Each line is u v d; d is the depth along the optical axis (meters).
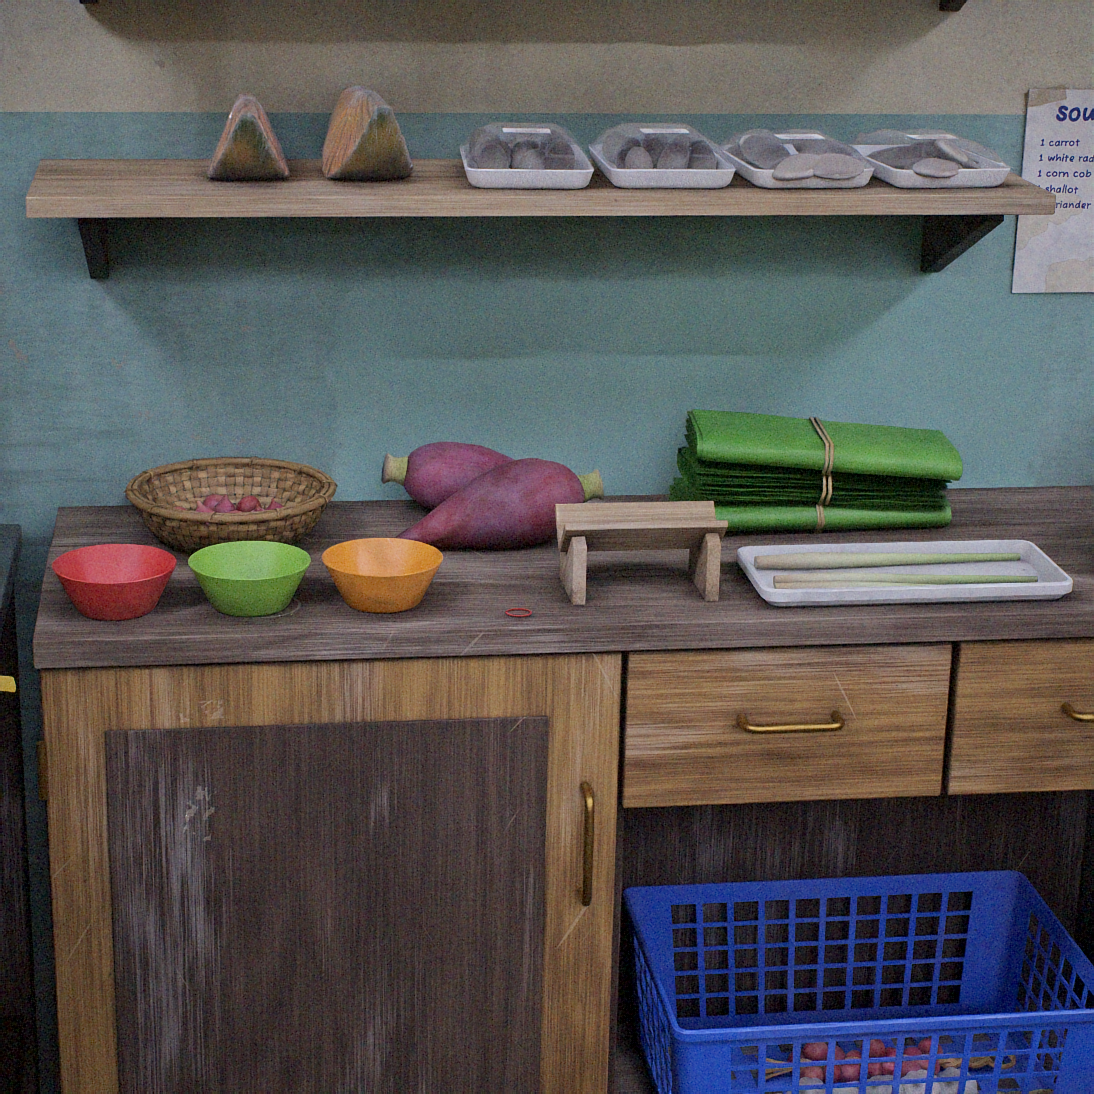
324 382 2.690
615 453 2.767
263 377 2.678
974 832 2.974
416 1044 2.470
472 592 2.432
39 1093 2.886
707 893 2.914
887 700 2.427
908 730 2.441
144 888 2.370
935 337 2.778
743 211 2.438
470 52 2.597
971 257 2.754
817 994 2.967
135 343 2.645
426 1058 2.477
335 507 2.706
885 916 2.956
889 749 2.445
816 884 2.932
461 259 2.668
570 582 2.406
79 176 2.455
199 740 2.329
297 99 2.586
